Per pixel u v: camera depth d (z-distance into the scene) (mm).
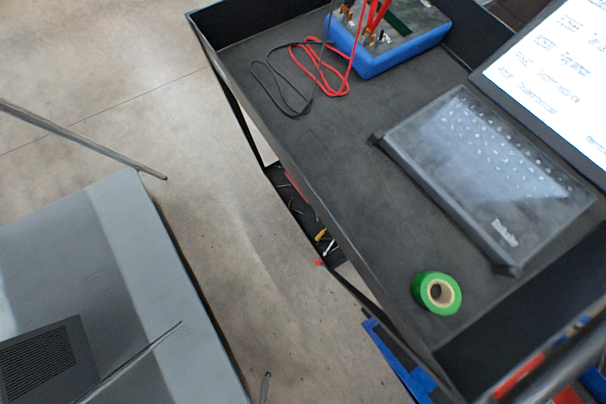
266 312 1018
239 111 557
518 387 215
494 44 323
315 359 965
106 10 1577
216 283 1054
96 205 931
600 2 205
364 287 1050
